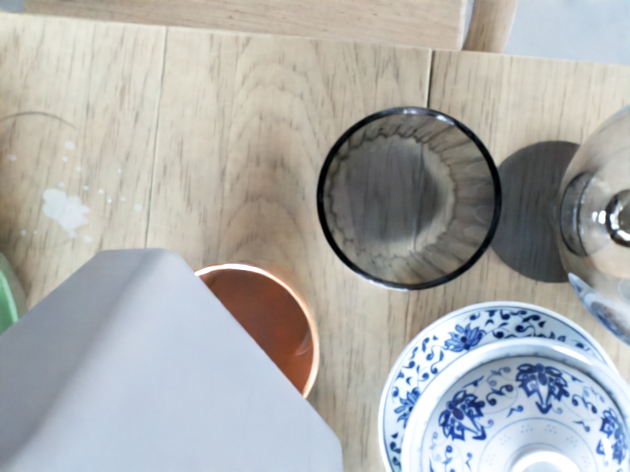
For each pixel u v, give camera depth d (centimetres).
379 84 35.8
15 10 112.2
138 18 56.6
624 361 35.2
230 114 36.1
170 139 36.2
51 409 8.3
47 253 36.4
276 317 35.6
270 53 36.0
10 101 36.6
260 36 36.1
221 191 36.1
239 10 56.3
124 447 8.7
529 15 108.9
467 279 35.5
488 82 35.6
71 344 9.5
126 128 36.3
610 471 27.4
